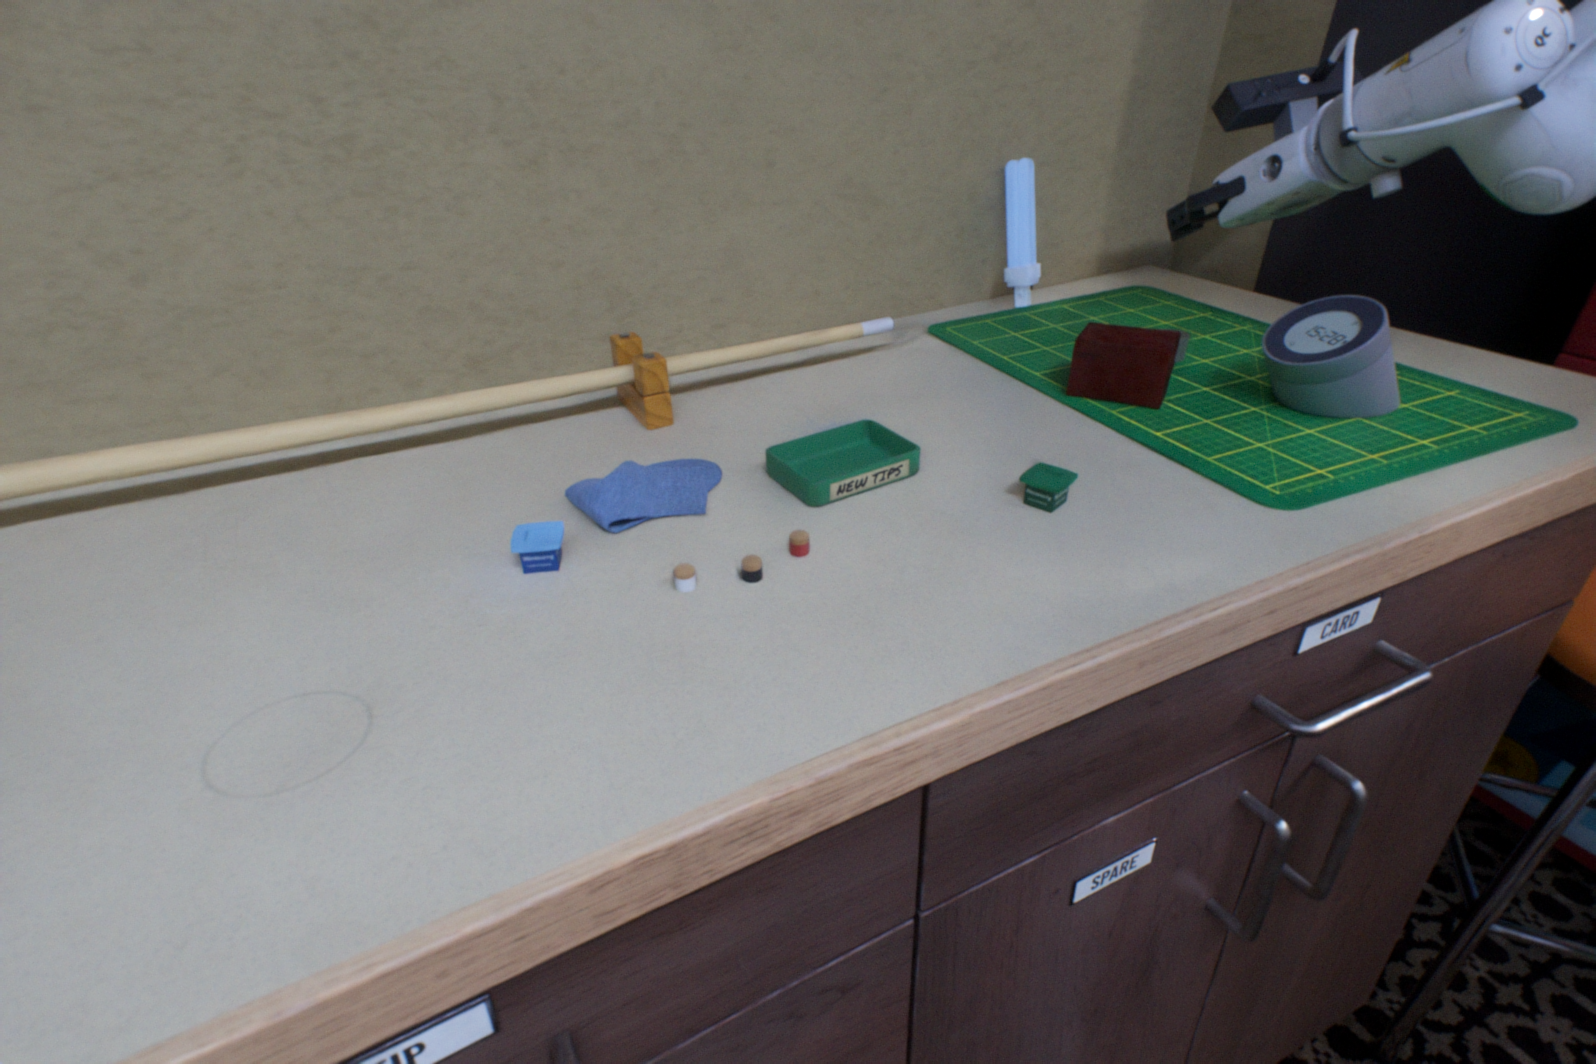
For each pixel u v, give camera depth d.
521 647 0.497
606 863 0.373
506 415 0.775
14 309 0.643
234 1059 0.325
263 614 0.532
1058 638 0.493
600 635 0.505
